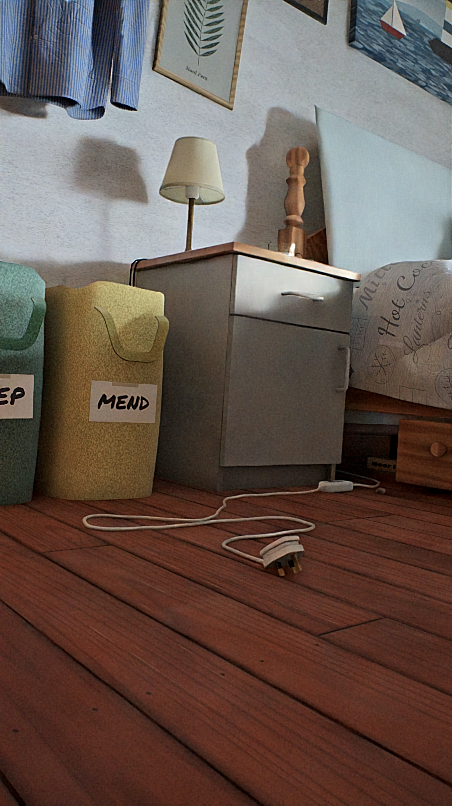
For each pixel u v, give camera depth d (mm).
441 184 2511
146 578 798
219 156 2043
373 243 2166
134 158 1855
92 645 583
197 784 386
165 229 1933
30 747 412
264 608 716
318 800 378
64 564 835
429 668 581
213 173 1742
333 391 1728
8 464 1188
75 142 1740
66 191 1732
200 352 1592
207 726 455
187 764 406
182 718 464
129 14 1668
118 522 1114
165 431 1694
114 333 1263
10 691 485
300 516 1290
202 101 1991
